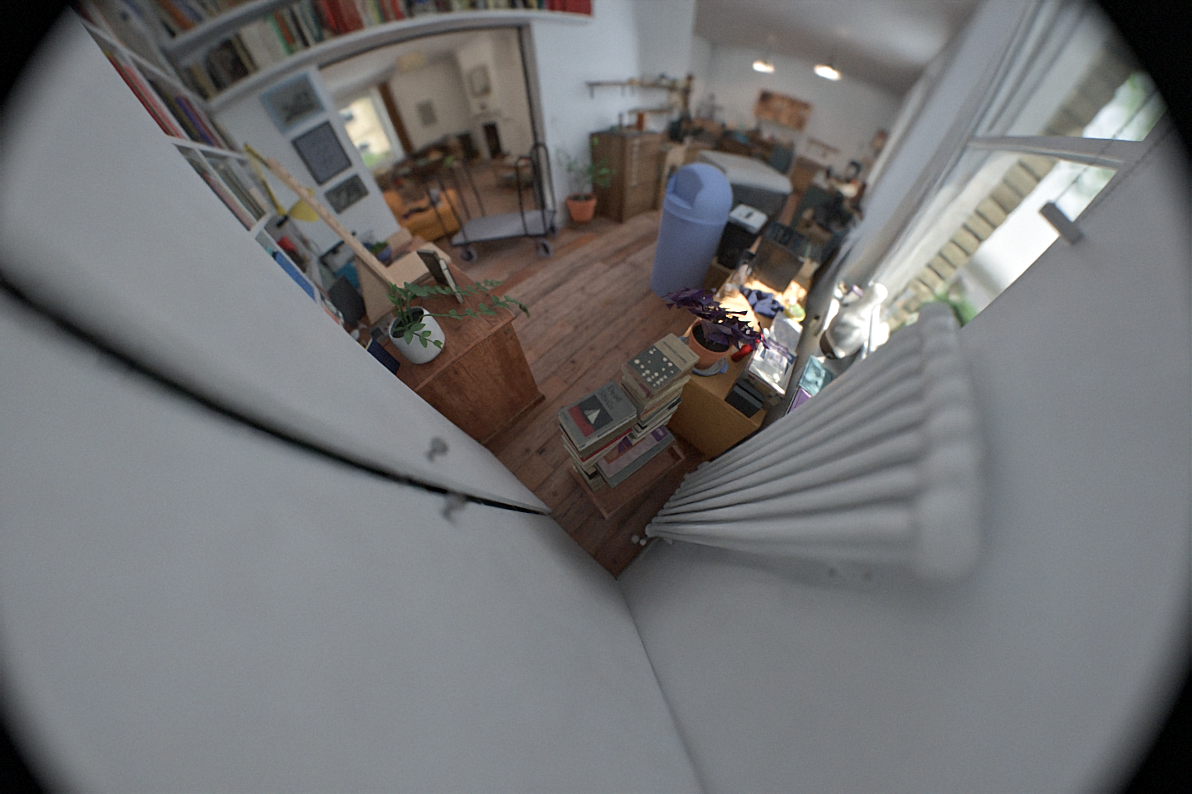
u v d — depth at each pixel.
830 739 0.074
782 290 1.161
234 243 0.135
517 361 1.229
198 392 0.091
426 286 0.804
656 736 0.163
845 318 0.662
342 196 0.980
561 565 0.606
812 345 0.996
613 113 1.778
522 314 2.003
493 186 3.505
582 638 0.305
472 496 0.638
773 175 1.391
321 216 0.566
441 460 0.405
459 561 0.250
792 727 0.108
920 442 0.129
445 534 0.274
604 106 1.660
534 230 2.092
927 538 0.083
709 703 0.210
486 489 0.511
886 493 0.144
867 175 1.780
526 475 1.476
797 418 0.442
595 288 2.092
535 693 0.144
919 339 0.176
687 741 0.173
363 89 2.009
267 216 0.449
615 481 0.936
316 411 0.156
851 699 0.089
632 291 2.061
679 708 0.235
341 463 0.254
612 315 1.948
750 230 1.380
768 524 0.295
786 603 0.258
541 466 1.494
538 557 0.514
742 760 0.110
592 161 2.114
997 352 0.100
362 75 1.641
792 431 0.428
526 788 0.060
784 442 0.449
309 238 0.978
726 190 1.130
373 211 1.213
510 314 0.978
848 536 0.160
